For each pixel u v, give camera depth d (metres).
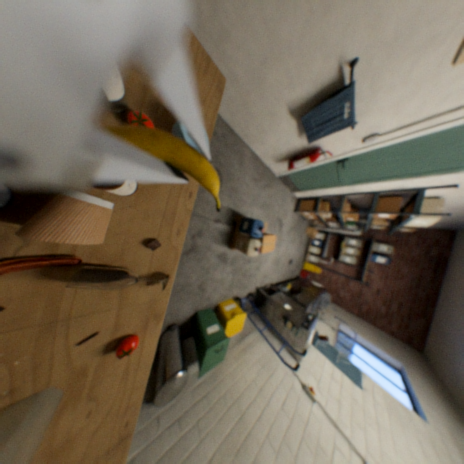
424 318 2.466
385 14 0.538
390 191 1.720
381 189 1.766
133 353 0.378
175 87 0.051
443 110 0.789
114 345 0.341
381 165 1.358
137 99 0.284
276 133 1.294
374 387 1.497
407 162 1.237
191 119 0.071
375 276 3.116
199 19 0.686
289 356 1.612
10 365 0.235
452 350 1.843
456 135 0.909
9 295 0.221
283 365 1.473
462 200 1.555
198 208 1.283
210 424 0.905
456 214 1.893
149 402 0.931
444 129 0.885
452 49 0.577
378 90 0.776
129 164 0.067
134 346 0.343
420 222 1.738
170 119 0.333
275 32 0.661
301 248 3.852
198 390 1.066
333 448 0.946
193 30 0.732
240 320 1.601
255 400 1.101
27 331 0.241
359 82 0.763
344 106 0.847
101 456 0.370
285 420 1.025
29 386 0.255
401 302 2.723
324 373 1.507
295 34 0.651
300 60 0.738
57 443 0.299
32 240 0.226
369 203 2.274
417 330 2.499
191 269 1.359
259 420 0.987
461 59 0.587
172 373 0.943
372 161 1.337
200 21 0.692
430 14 0.514
